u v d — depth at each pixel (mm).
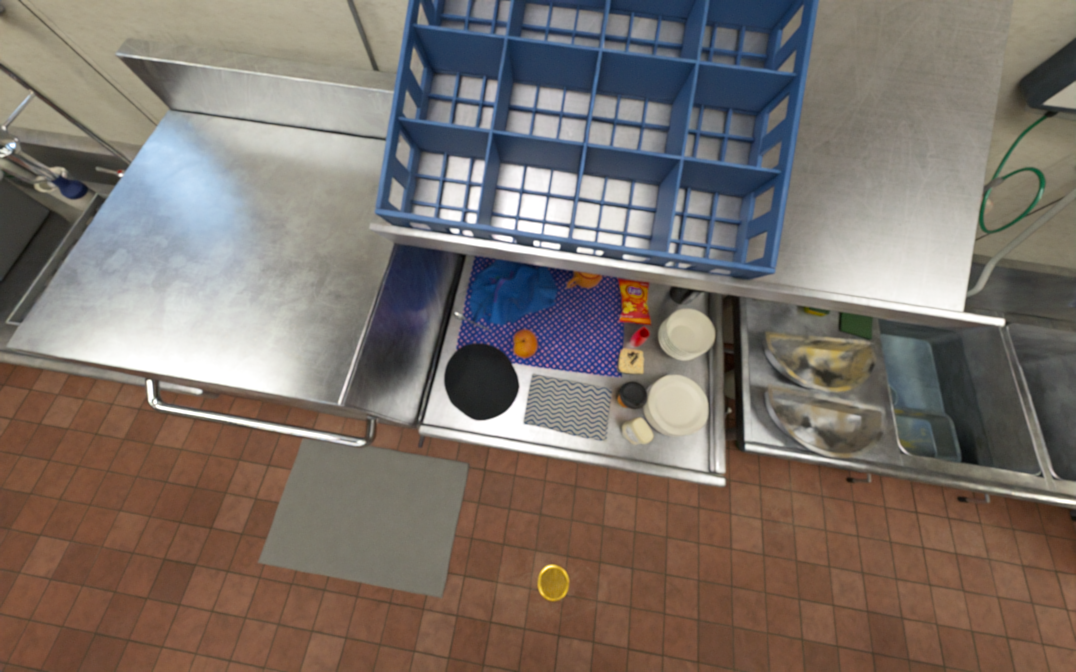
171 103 876
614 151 464
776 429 1117
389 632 1657
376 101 776
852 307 512
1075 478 1314
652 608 1706
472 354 1110
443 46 498
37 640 1625
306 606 1685
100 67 967
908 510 1870
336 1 722
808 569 1771
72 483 1842
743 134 541
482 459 1916
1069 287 1097
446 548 1765
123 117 1130
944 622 1707
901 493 1896
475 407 1103
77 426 1936
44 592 1687
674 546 1795
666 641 1665
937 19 532
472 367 1086
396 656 1629
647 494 1872
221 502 1827
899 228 532
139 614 1665
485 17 557
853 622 1701
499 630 1666
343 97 780
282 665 1610
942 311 481
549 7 542
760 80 468
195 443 1918
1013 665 1658
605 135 549
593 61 481
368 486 1856
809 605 1721
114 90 1033
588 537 1800
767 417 1129
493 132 466
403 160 561
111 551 1745
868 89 535
